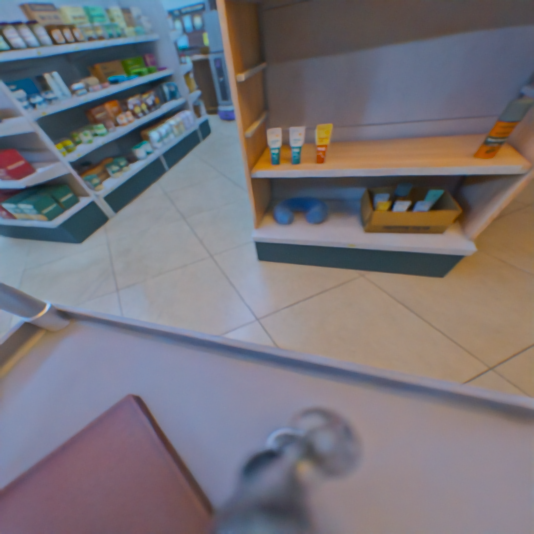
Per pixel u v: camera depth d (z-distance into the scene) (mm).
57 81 1657
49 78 1623
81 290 1453
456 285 1103
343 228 1139
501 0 659
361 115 964
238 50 702
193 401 167
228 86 3369
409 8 710
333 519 118
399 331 988
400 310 1055
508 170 733
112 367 194
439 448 131
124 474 135
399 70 826
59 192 1660
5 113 1397
